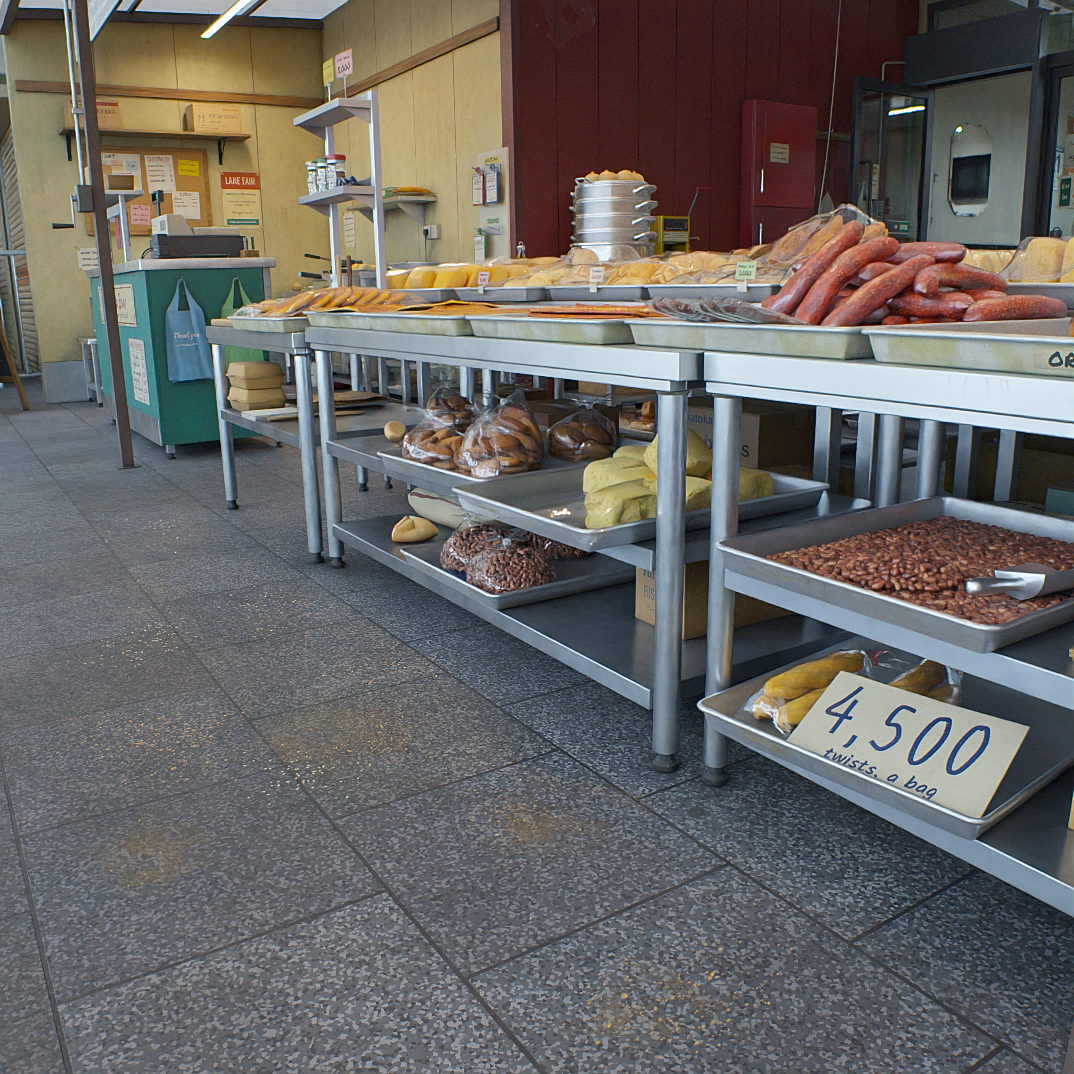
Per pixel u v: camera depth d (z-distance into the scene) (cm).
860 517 147.8
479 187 357.9
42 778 151.1
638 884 122.4
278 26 717.0
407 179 653.8
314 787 147.9
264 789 147.4
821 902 117.6
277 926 115.1
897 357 106.9
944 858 125.8
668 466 137.8
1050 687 96.8
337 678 189.6
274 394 315.3
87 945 111.4
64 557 280.4
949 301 130.0
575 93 552.3
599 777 149.6
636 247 334.4
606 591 198.2
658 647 145.6
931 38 669.7
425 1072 92.7
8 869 126.5
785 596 126.9
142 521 323.2
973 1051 93.0
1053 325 130.0
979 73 651.2
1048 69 619.6
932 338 101.9
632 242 332.8
